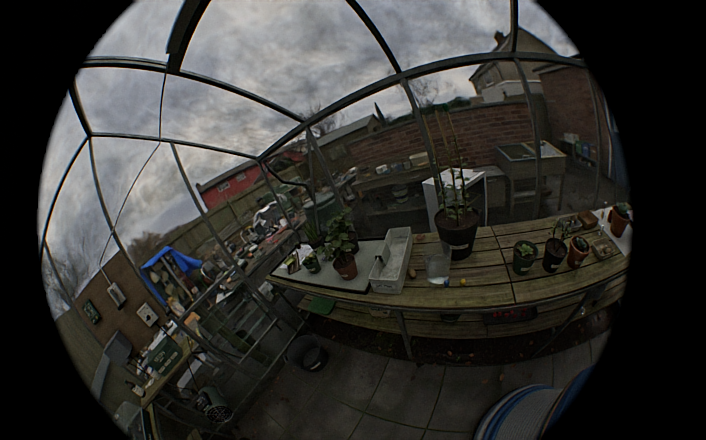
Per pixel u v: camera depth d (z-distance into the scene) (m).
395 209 2.442
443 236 0.602
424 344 0.923
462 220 0.568
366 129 5.946
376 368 0.915
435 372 0.690
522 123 1.053
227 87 0.491
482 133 1.547
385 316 0.955
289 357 1.064
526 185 1.428
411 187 2.605
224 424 0.471
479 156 1.745
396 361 0.904
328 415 0.652
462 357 0.673
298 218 2.293
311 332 1.457
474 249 0.600
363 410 0.636
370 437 0.427
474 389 0.425
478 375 0.490
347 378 0.913
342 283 0.813
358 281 0.780
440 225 0.613
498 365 0.448
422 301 0.539
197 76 0.357
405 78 0.543
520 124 1.085
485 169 1.606
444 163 2.113
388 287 0.625
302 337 1.222
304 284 0.945
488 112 1.328
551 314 0.271
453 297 0.479
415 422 0.429
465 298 0.446
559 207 0.809
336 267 0.804
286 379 1.013
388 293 0.652
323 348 1.157
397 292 0.617
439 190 0.746
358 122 6.785
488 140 1.543
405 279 0.676
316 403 0.763
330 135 7.800
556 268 0.219
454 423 0.296
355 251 0.992
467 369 0.576
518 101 0.911
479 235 0.646
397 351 0.974
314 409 0.716
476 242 0.624
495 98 2.589
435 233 0.841
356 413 0.627
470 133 1.659
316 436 0.494
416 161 2.010
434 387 0.597
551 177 1.246
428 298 0.536
